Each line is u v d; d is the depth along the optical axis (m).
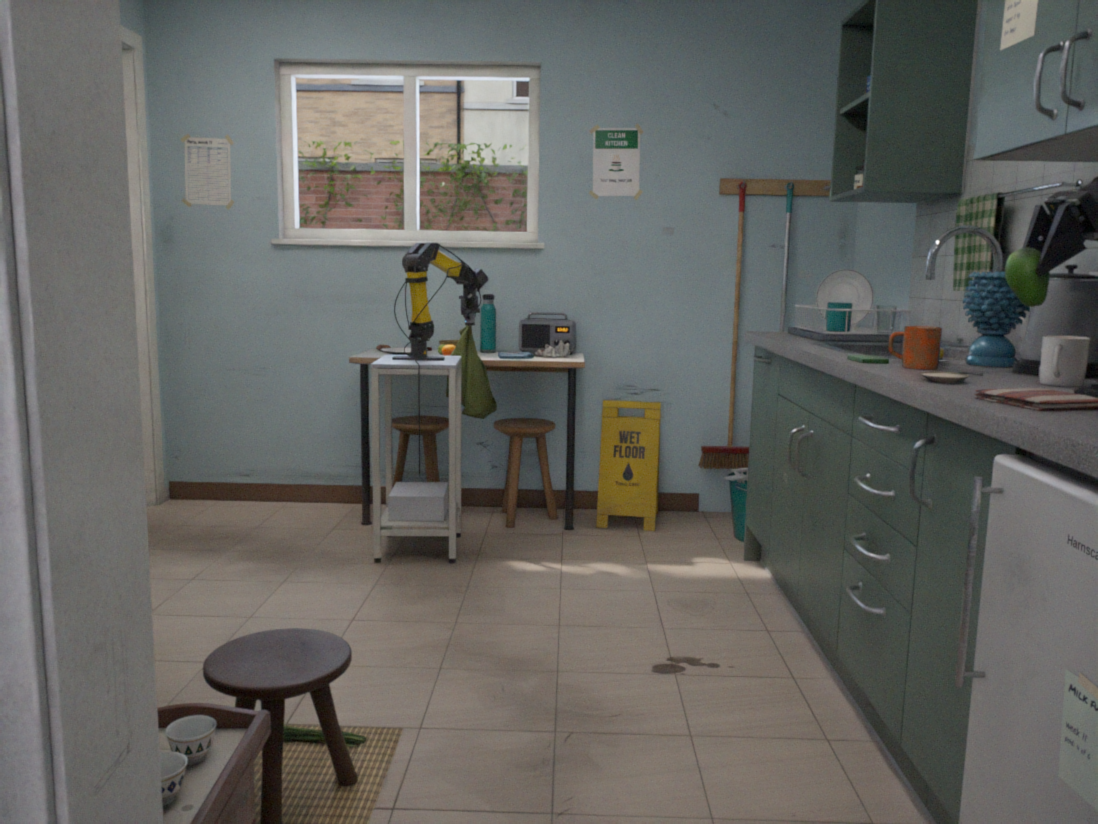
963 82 2.849
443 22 3.921
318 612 2.897
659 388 4.148
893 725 1.884
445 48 3.938
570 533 3.833
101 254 0.583
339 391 4.185
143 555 0.649
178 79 3.984
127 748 0.632
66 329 0.544
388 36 3.936
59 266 0.535
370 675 2.452
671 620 2.883
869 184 2.904
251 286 4.119
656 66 3.929
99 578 0.589
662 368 4.133
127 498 0.624
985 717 1.391
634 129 3.972
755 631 2.806
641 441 3.927
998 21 2.004
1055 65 1.762
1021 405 1.441
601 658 2.587
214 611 2.889
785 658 2.611
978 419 1.436
